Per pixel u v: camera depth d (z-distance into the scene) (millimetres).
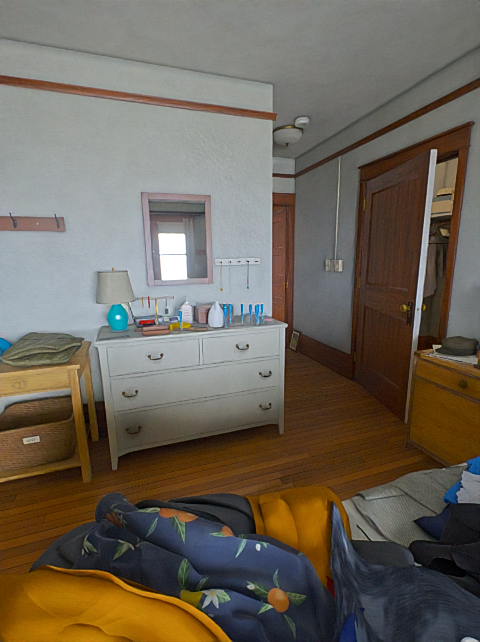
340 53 2012
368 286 3000
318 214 3756
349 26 1777
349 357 3385
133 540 540
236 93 2290
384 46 1952
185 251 2371
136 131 2130
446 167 3744
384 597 510
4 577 525
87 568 510
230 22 1730
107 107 2051
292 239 4342
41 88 1915
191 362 2048
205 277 2458
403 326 2480
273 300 5389
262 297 2661
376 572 584
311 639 444
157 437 2070
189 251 2381
